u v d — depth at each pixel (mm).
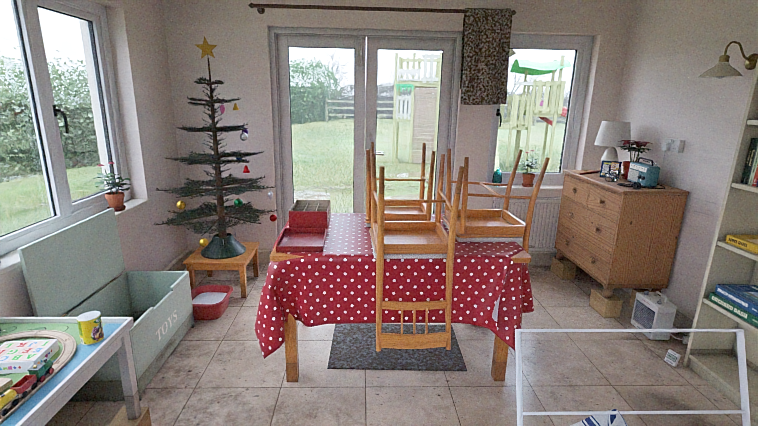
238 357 2487
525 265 2242
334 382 2285
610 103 3618
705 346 2444
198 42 3382
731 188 2195
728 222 2244
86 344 1579
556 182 3906
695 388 2297
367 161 2410
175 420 1997
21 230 2098
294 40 3495
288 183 3810
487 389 2254
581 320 2988
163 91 3333
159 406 2084
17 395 1271
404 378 2329
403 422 2012
